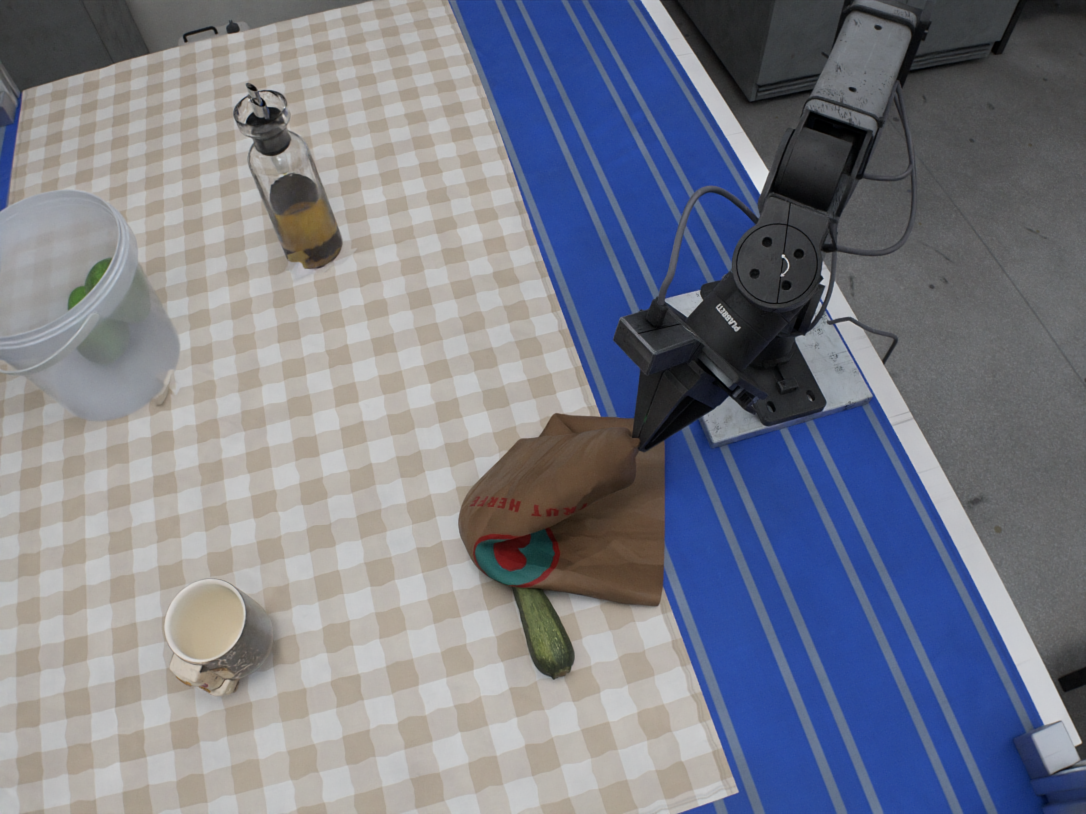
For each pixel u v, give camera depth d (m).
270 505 0.829
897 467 0.834
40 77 1.876
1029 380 1.811
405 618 0.768
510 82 1.152
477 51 1.190
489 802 0.683
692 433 0.861
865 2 0.673
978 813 0.662
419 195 1.041
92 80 1.195
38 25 1.764
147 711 0.724
